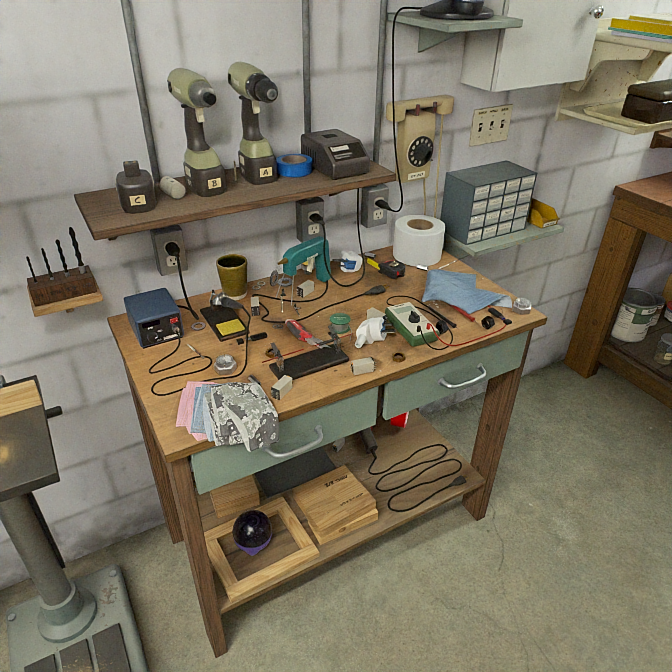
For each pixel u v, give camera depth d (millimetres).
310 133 1456
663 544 1969
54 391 1543
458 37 1592
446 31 1287
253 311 1509
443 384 1438
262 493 1857
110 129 1276
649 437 2389
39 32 1122
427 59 1579
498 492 2145
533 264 2302
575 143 2053
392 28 1427
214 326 1452
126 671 1526
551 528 2018
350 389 1280
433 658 1651
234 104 1382
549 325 2599
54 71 1168
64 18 1131
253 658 1646
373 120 1595
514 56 1535
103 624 1640
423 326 1424
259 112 1299
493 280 2229
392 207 1790
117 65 1218
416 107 1570
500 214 1835
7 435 1038
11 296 1358
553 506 2095
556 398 2585
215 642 1598
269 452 1241
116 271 1454
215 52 1300
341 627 1722
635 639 1702
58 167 1264
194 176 1277
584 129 2039
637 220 2240
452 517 2051
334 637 1698
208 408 1188
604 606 1785
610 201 2338
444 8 1344
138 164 1216
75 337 1492
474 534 1994
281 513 1771
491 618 1750
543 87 1841
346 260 1682
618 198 2286
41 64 1151
